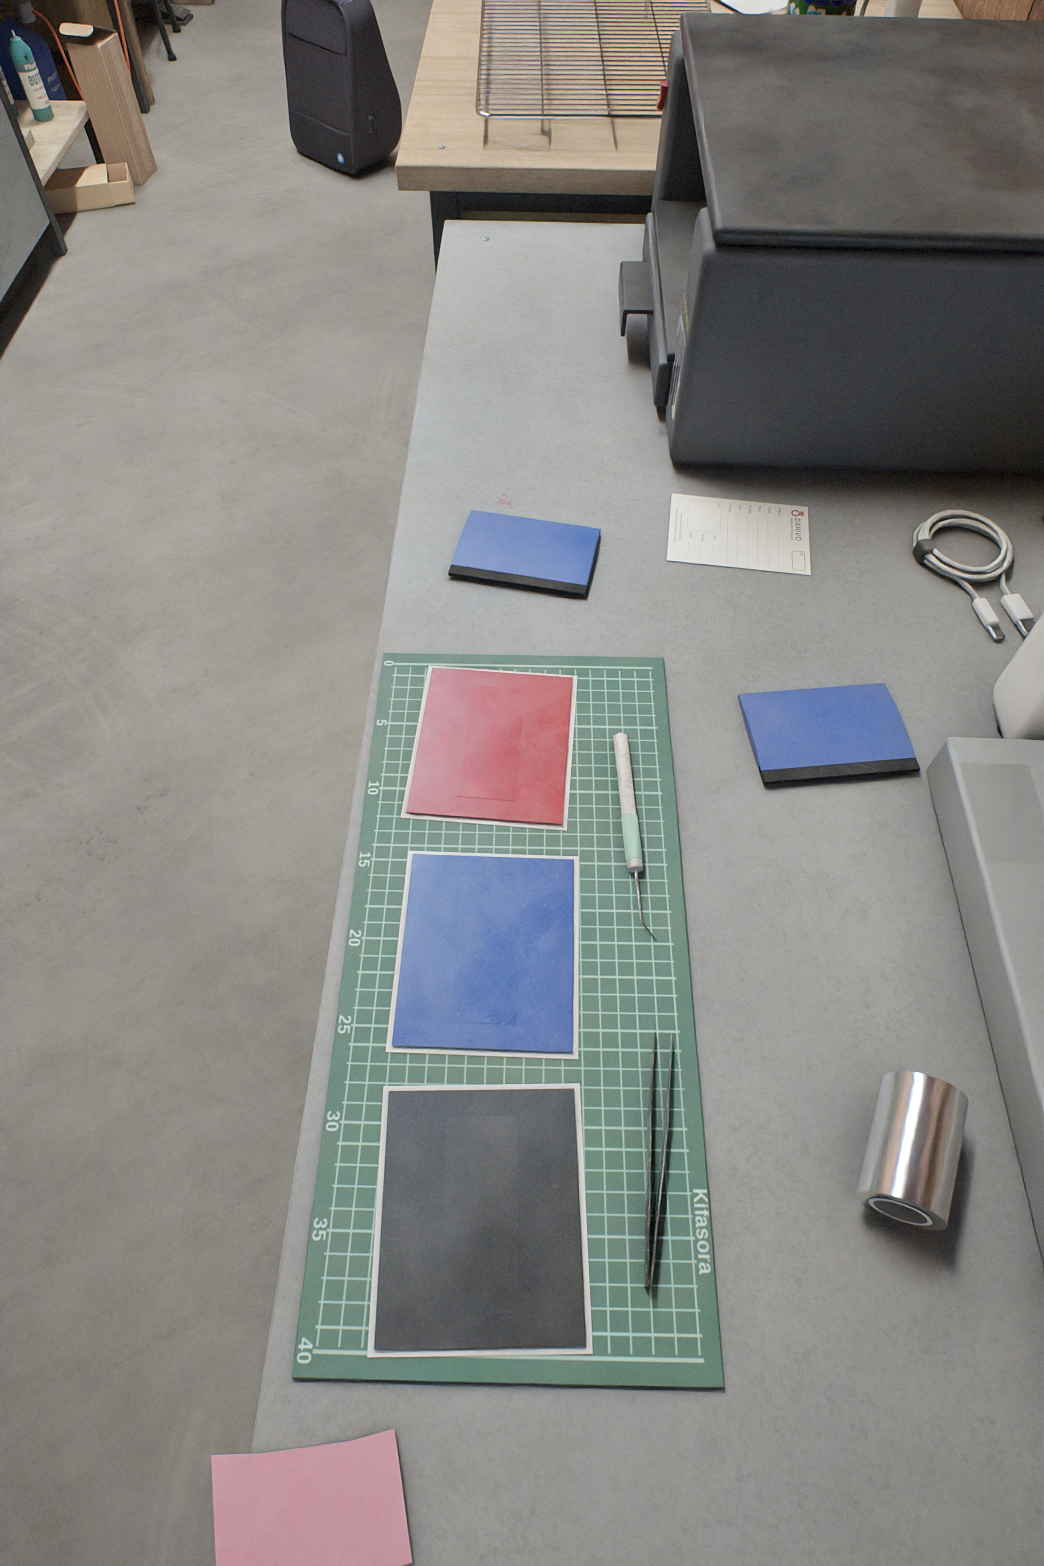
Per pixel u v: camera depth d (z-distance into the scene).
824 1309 0.414
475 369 0.803
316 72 2.439
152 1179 1.157
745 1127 0.458
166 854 1.411
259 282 2.291
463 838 0.544
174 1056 1.242
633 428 0.758
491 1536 0.370
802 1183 0.443
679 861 0.536
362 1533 0.370
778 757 0.571
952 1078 0.470
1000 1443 0.387
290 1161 1.169
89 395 2.039
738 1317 0.413
